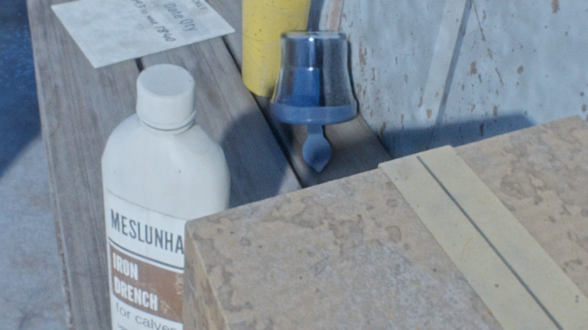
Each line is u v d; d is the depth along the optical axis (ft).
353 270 0.828
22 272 3.618
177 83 1.206
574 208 1.007
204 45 2.710
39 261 3.697
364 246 0.865
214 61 2.628
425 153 1.048
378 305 0.792
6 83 4.900
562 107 1.593
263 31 2.346
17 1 5.845
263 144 2.268
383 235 0.887
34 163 4.296
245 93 2.492
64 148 2.076
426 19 2.075
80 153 2.071
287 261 0.821
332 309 0.775
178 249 1.309
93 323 1.607
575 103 1.553
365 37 2.455
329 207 0.912
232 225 0.853
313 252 0.840
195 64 2.586
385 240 0.880
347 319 0.767
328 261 0.833
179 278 1.350
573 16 1.527
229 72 2.586
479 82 1.872
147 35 2.673
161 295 1.386
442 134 2.069
